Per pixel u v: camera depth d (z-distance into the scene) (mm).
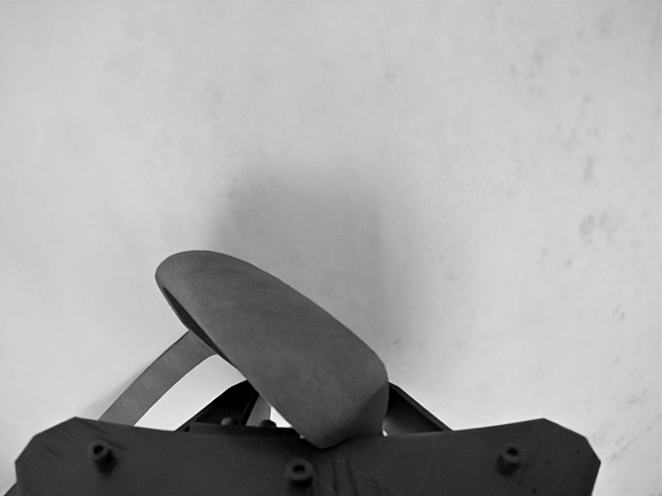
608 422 203
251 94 125
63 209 137
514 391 182
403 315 160
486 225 146
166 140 130
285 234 145
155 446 63
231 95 125
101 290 151
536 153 136
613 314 168
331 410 65
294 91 126
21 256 143
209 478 58
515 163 137
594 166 138
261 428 73
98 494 52
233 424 74
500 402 184
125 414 162
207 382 170
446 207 143
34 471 54
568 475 53
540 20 116
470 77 125
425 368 172
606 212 146
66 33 112
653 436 216
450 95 127
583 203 144
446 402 181
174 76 121
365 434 73
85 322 157
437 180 139
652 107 128
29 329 158
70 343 161
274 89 125
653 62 121
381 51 121
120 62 118
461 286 156
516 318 164
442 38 120
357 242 147
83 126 125
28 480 52
